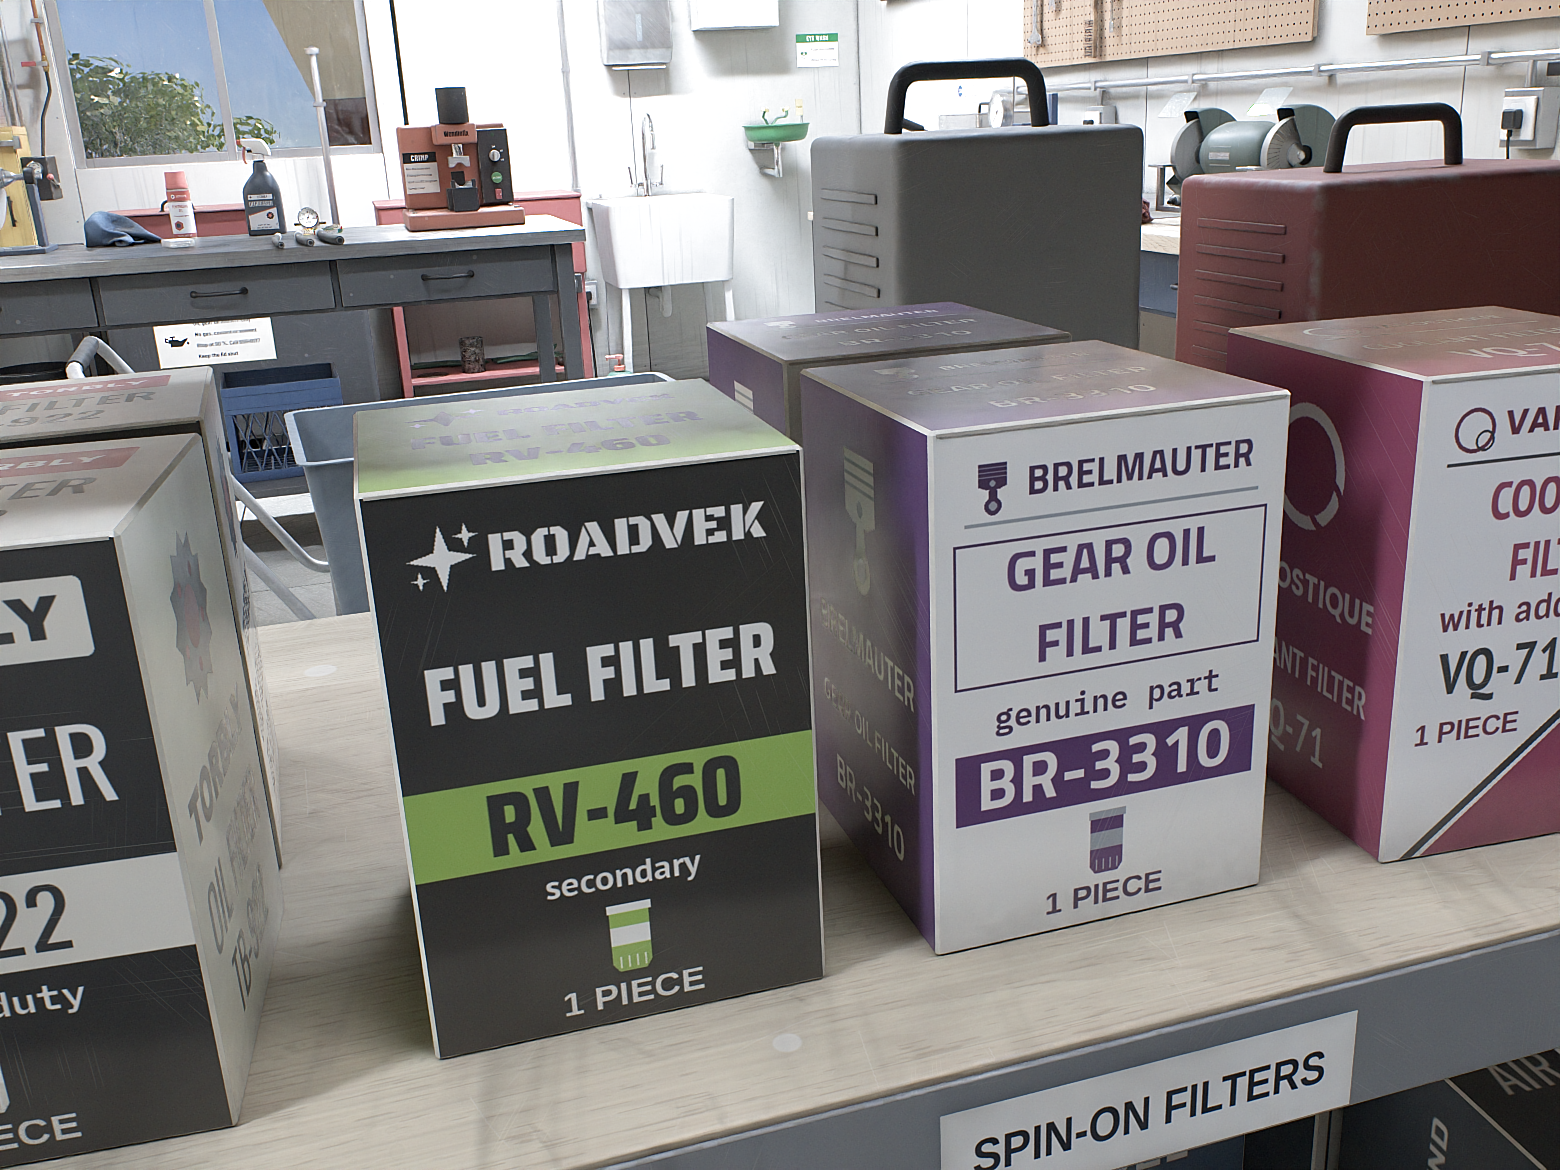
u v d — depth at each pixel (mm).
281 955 411
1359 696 431
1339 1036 376
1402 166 993
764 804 366
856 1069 350
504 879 351
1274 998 374
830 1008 375
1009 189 812
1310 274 893
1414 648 410
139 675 303
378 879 451
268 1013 384
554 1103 343
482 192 4366
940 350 474
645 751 352
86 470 351
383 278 3927
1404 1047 390
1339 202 879
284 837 481
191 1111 336
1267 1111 376
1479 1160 552
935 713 372
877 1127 343
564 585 334
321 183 5929
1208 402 370
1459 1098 560
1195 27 3916
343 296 3910
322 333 5510
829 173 895
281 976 401
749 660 353
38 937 315
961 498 356
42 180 5298
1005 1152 352
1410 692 414
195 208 5458
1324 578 442
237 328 5413
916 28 5790
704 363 6640
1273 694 479
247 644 457
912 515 366
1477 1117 550
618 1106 341
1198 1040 366
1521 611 415
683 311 6540
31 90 5524
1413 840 431
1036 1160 356
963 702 373
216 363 5427
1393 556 407
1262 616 395
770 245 6574
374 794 509
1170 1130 367
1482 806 433
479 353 5870
